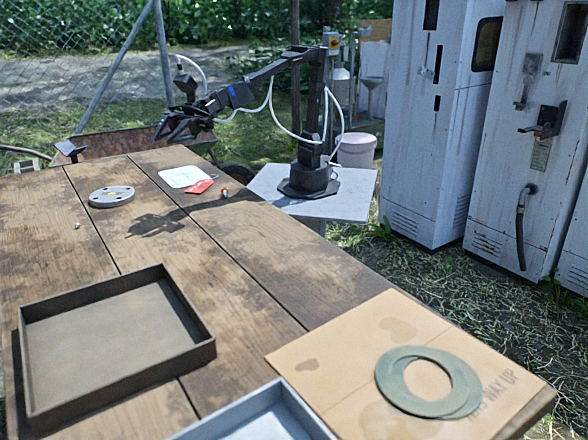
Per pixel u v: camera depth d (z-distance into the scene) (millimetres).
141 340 726
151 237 1056
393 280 2244
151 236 1060
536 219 2024
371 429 565
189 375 659
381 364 658
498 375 641
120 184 1376
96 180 1412
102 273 917
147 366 624
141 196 1285
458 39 1938
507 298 2090
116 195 1250
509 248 2185
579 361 1719
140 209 1203
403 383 628
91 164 1558
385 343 706
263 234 1058
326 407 597
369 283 865
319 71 1287
